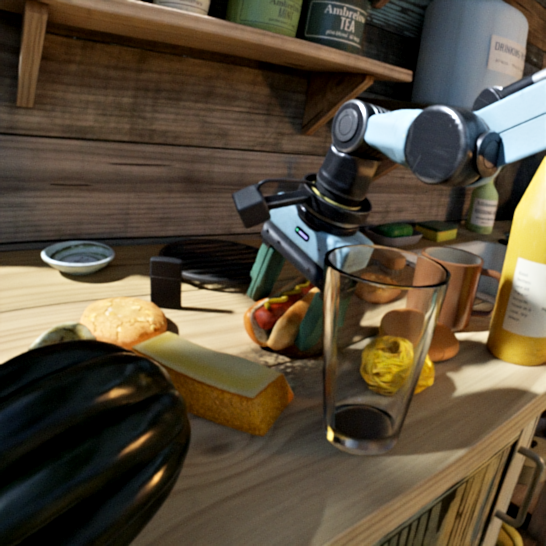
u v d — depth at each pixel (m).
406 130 0.334
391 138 0.345
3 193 0.484
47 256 0.465
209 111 0.700
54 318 0.373
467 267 0.543
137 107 0.605
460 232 1.182
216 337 0.431
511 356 0.486
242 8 0.573
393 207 1.084
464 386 0.428
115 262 0.546
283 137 0.821
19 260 0.474
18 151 0.488
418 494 0.279
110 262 0.541
